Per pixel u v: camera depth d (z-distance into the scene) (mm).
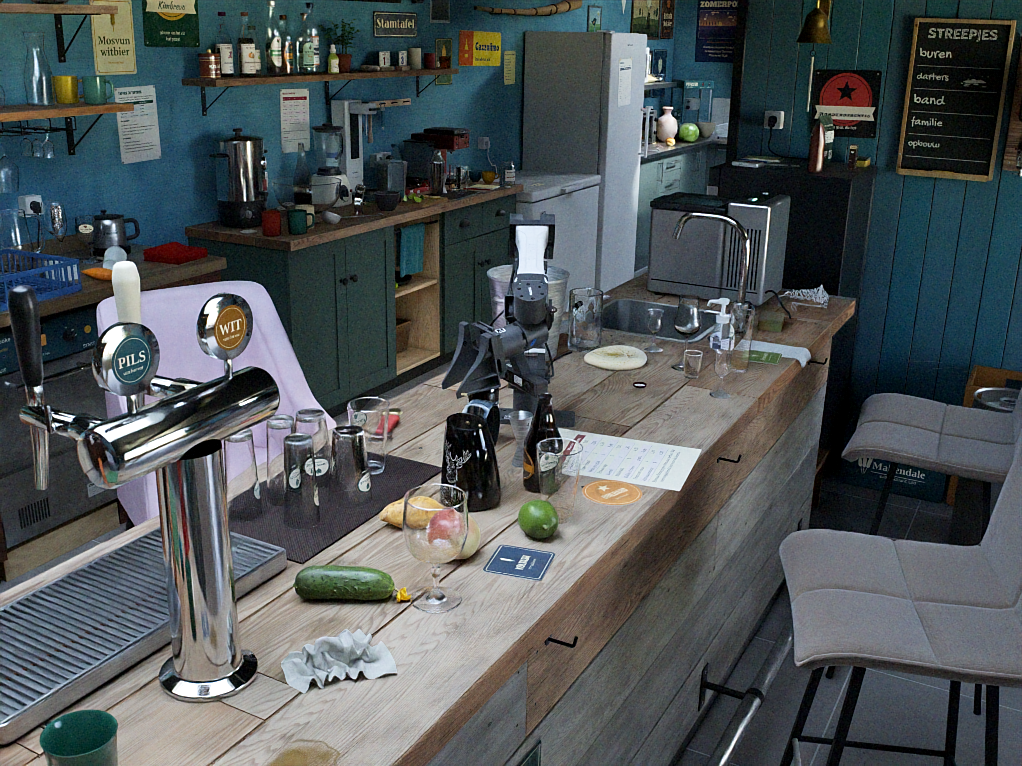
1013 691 2877
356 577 1467
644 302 3138
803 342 2773
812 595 1978
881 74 4030
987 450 2679
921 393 4302
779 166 3989
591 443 2065
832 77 4123
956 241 4072
